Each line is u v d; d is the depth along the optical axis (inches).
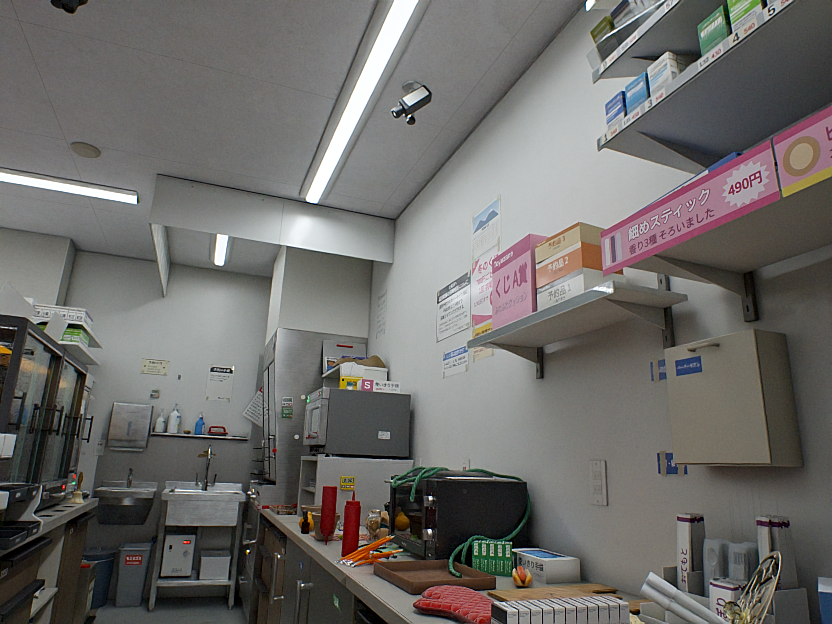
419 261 124.78
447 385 101.66
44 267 162.33
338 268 158.41
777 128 44.17
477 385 90.55
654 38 45.60
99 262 178.10
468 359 94.86
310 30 82.48
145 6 78.57
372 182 127.56
